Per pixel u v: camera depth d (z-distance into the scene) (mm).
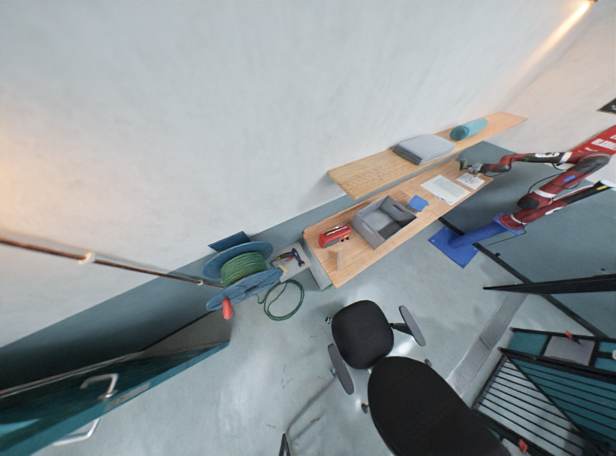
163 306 878
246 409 1127
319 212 1008
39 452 969
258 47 281
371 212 1277
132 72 229
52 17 170
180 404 1131
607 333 1388
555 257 1484
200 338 1383
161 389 1176
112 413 1090
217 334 1405
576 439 1065
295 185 657
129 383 644
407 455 535
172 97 272
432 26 422
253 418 1101
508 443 868
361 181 643
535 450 788
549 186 1105
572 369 978
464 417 573
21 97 196
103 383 689
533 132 1308
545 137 1267
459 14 436
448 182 1575
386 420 652
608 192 1128
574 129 1145
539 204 1186
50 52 185
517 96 1279
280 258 1104
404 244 2062
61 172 269
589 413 1007
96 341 783
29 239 316
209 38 243
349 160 724
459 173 1686
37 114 212
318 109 440
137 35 208
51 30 175
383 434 630
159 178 362
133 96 248
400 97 575
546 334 1251
